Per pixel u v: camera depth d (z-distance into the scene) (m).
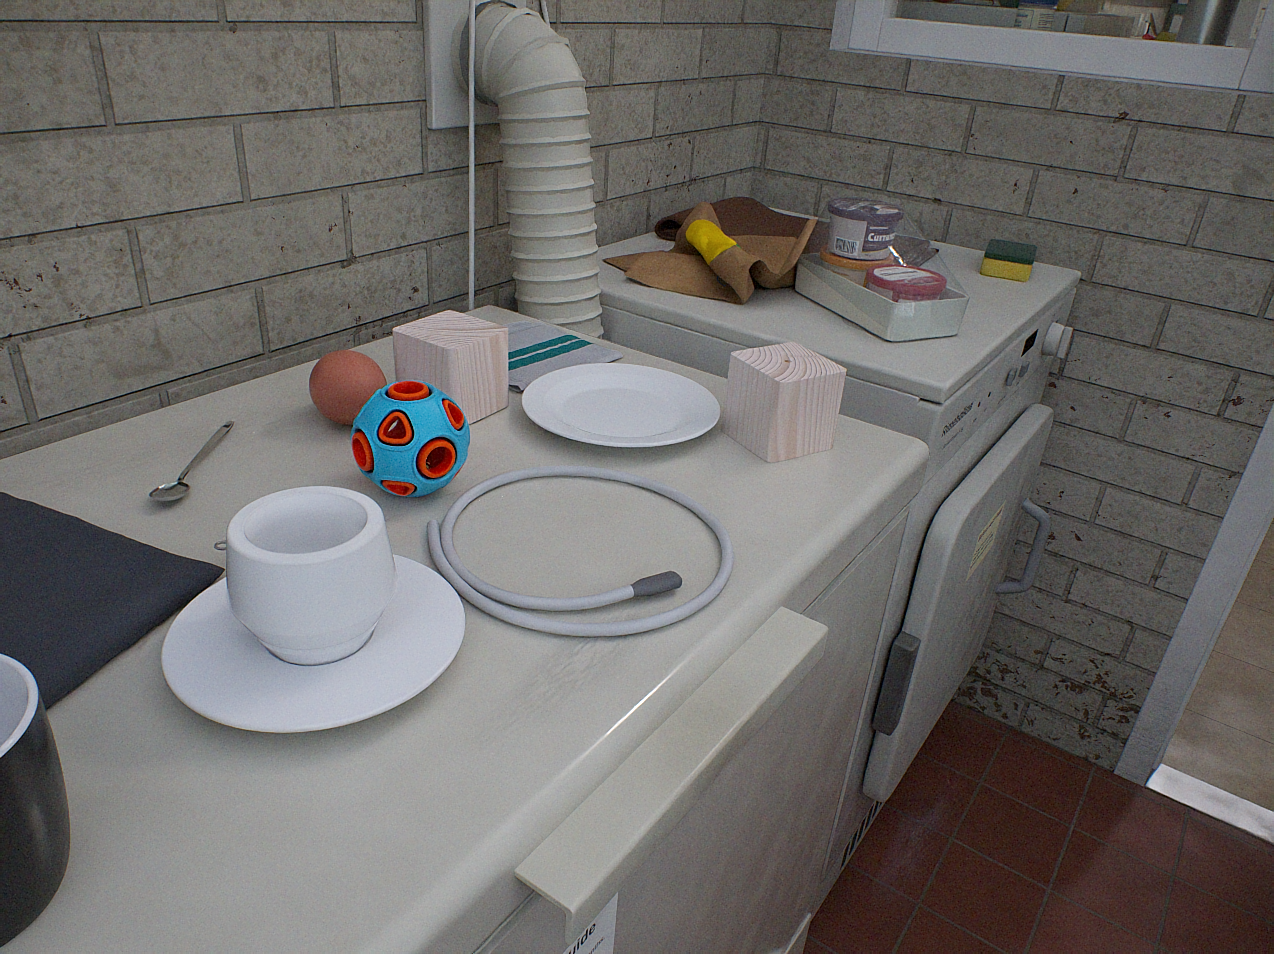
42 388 0.772
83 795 0.417
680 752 0.486
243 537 0.453
